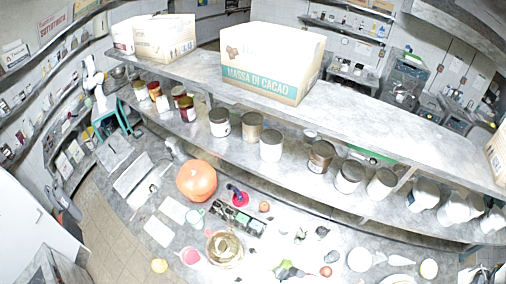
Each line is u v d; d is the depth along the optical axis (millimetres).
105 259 899
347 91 698
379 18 2710
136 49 650
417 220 702
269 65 503
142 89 940
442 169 465
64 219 551
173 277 1185
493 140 530
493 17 1735
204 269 744
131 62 679
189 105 859
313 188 767
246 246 896
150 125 1387
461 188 2600
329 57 3050
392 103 2707
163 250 742
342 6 2799
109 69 1894
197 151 1304
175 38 647
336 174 840
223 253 669
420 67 2241
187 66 666
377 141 508
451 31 1705
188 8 4062
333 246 973
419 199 676
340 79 3412
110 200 805
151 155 1174
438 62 2730
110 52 748
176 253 693
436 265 832
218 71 662
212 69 669
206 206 1016
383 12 2405
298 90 519
